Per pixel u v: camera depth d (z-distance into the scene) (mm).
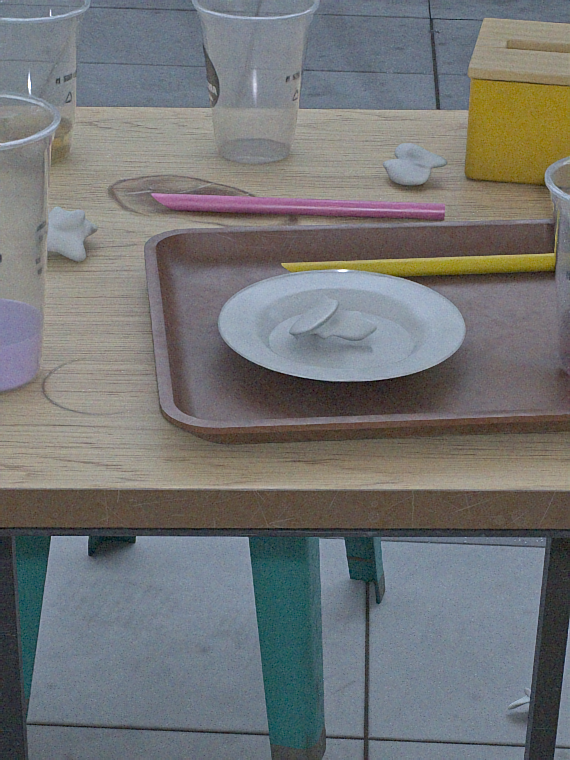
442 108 3646
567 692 1990
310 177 1371
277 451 1011
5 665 1697
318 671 1848
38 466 992
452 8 4257
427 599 2140
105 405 1054
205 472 990
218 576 2173
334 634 2075
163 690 1979
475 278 1210
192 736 1911
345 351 1100
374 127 1469
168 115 1485
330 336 1117
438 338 1093
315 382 1077
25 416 1041
